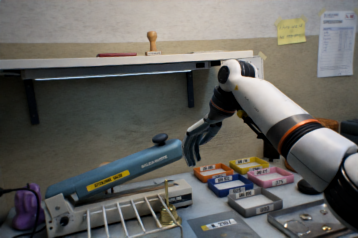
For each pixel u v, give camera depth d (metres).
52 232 0.779
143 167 0.838
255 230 0.762
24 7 0.949
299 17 1.301
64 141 1.050
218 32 1.183
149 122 1.144
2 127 0.980
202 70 1.186
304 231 0.742
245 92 0.519
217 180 1.060
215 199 0.951
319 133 0.408
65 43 1.002
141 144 1.148
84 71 0.790
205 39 1.169
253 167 1.157
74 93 1.035
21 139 1.004
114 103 1.087
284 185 1.030
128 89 1.096
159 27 1.100
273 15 1.256
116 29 1.049
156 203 0.867
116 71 0.818
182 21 1.126
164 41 1.114
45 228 0.852
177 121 1.184
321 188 0.398
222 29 1.187
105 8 1.027
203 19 1.153
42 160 1.036
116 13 1.041
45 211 0.765
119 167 0.818
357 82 1.475
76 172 1.081
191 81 1.156
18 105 0.985
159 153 0.849
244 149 1.316
